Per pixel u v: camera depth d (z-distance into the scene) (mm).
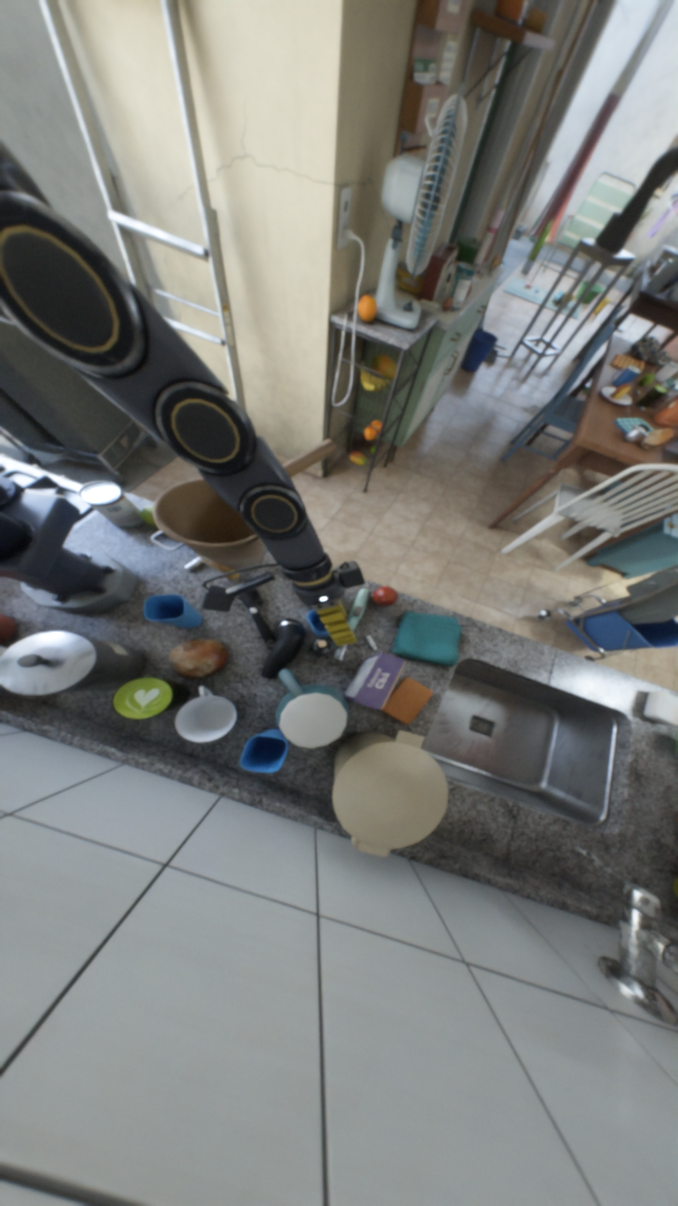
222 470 147
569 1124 157
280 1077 137
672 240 4253
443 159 729
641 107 3500
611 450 1225
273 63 651
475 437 2338
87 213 1009
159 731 467
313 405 1419
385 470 2018
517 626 1694
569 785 654
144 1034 135
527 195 2504
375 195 936
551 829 508
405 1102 143
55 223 83
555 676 628
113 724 461
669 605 1173
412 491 1981
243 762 392
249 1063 138
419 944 247
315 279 975
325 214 834
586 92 3522
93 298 94
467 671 727
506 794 567
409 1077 154
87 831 244
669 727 625
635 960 287
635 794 556
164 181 877
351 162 791
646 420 1366
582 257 4649
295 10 592
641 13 3081
